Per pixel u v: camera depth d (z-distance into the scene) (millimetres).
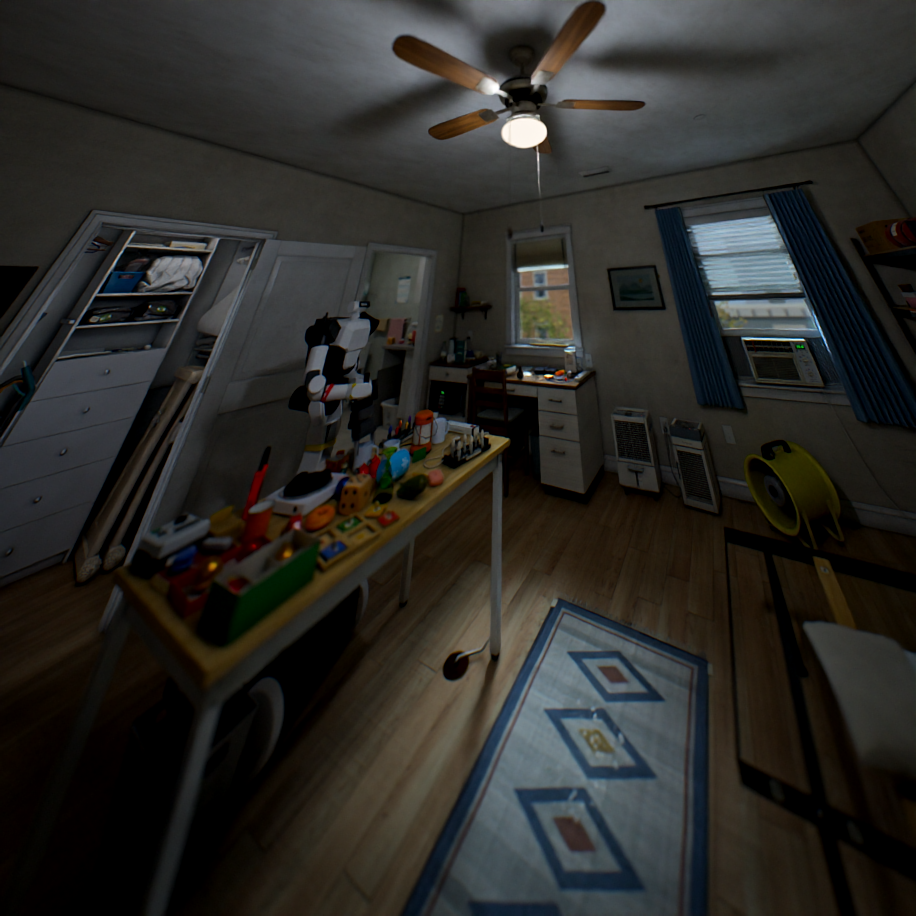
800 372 2425
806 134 2770
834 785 995
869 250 2489
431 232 4237
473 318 4059
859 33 1646
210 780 935
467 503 2415
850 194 2771
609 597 1631
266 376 2288
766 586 1653
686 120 2441
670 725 1143
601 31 1558
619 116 2340
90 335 2528
